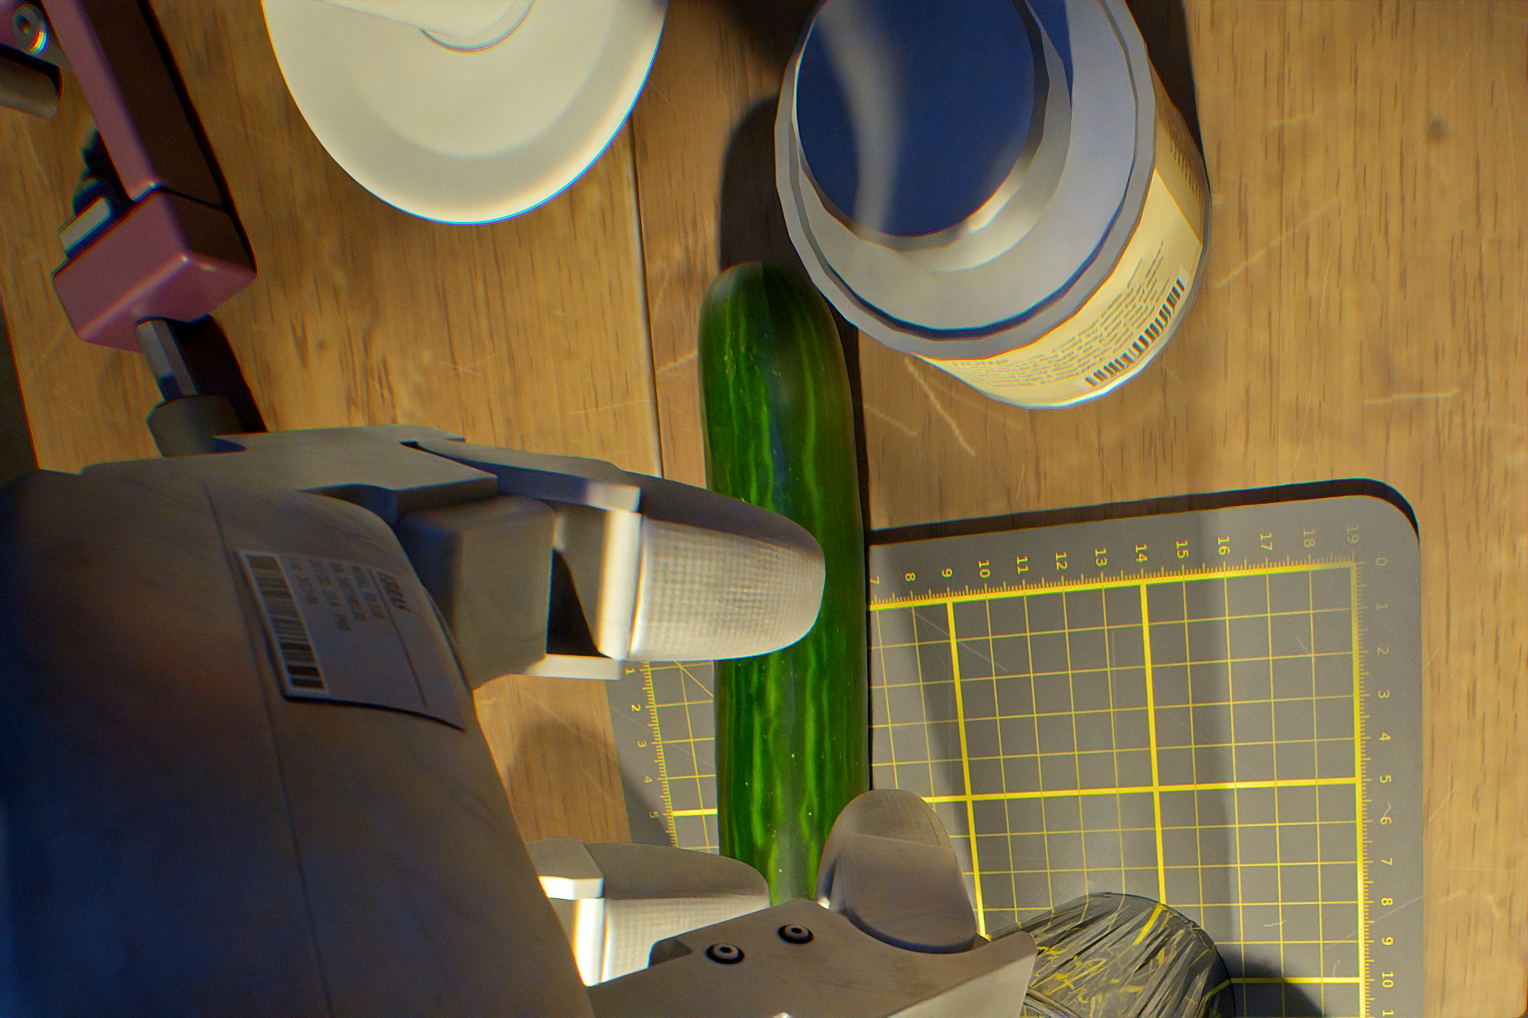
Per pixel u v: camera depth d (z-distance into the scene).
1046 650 0.307
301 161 0.322
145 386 0.355
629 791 0.349
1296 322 0.274
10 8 0.308
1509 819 0.294
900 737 0.324
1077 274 0.227
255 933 0.074
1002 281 0.230
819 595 0.184
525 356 0.322
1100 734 0.310
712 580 0.168
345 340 0.334
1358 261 0.267
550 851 0.187
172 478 0.110
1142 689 0.304
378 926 0.079
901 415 0.302
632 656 0.168
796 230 0.236
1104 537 0.296
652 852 0.198
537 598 0.149
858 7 0.202
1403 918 0.304
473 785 0.090
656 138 0.297
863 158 0.209
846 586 0.293
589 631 0.166
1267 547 0.287
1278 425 0.281
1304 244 0.268
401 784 0.085
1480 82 0.251
